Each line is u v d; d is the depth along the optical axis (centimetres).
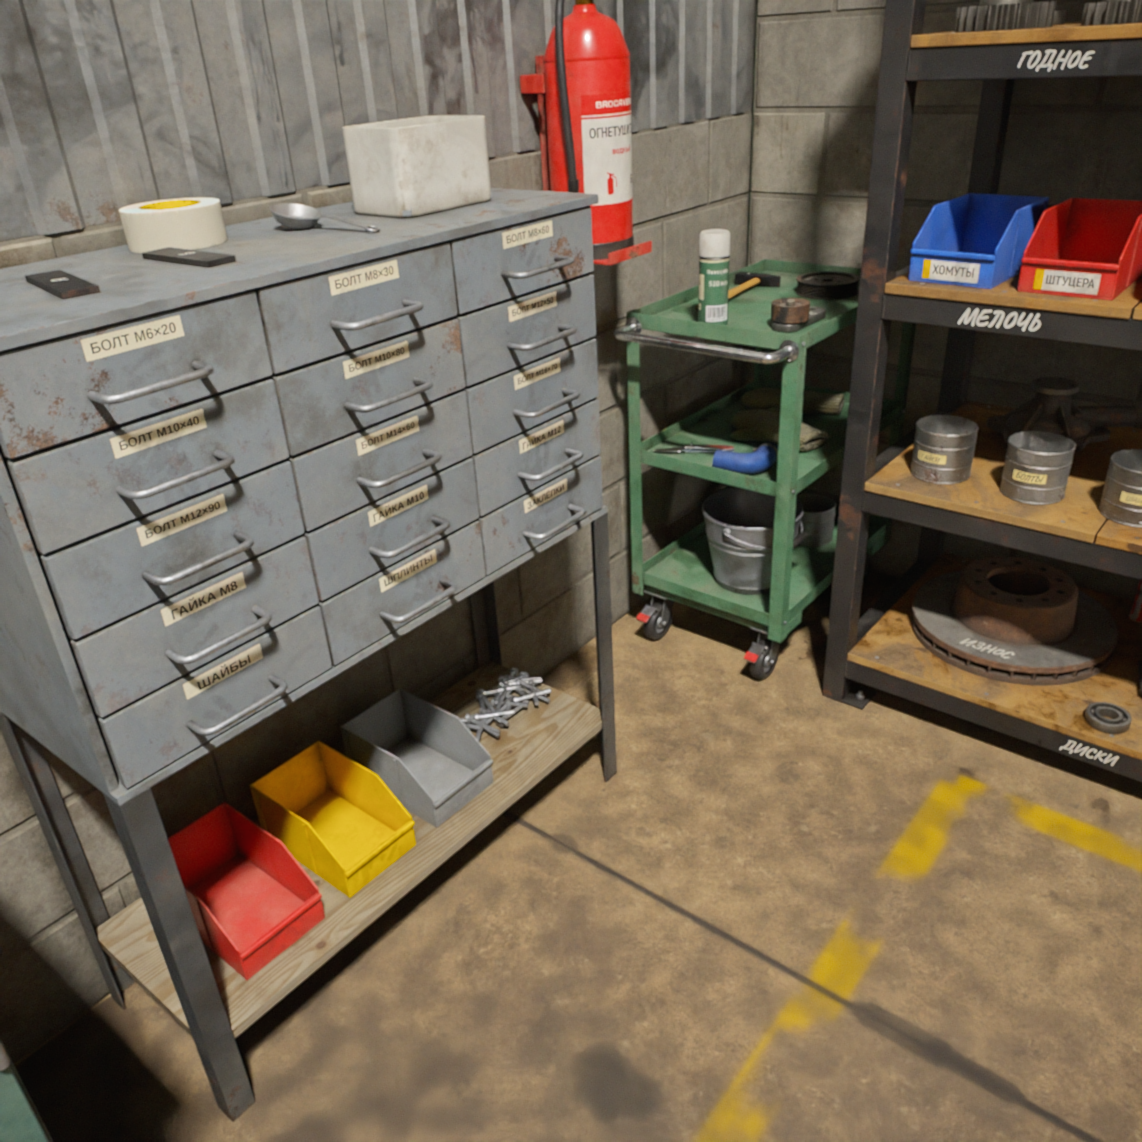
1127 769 188.0
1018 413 211.0
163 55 131.5
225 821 166.3
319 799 181.7
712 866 183.7
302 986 165.0
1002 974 159.9
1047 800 194.4
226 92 139.7
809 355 263.8
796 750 211.8
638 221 221.6
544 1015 157.6
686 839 190.2
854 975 161.2
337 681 187.1
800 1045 150.7
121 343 100.2
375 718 188.4
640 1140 139.1
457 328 136.6
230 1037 139.5
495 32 175.3
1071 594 210.8
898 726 217.1
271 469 118.8
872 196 174.7
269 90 143.9
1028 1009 154.1
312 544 126.8
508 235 139.5
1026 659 205.3
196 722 120.2
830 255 248.4
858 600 215.5
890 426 256.8
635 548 242.1
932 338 240.4
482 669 217.2
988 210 188.3
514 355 147.4
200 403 109.1
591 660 246.5
